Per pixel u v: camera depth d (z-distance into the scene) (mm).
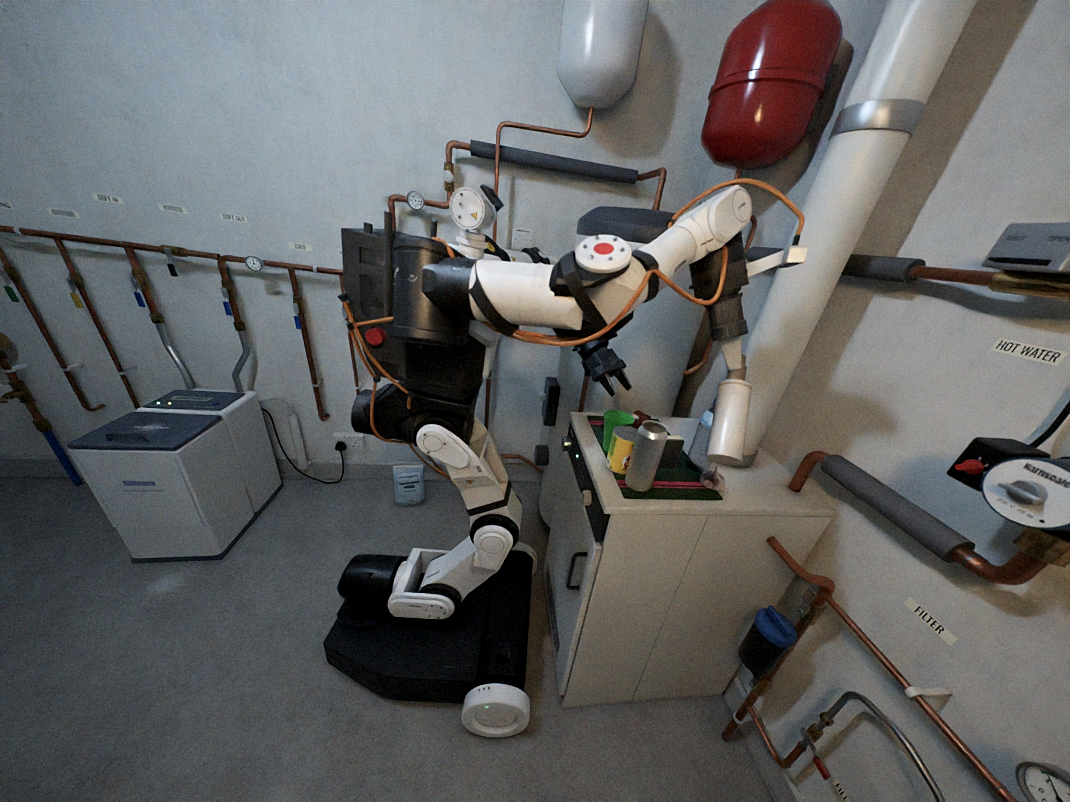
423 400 840
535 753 1094
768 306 877
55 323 1540
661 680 1197
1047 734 595
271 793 972
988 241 684
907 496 782
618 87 1209
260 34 1228
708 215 554
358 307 711
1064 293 536
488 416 1907
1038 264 532
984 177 697
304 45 1250
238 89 1280
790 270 823
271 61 1258
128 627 1278
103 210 1389
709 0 1325
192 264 1496
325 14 1224
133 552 1455
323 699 1152
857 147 707
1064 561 530
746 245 1224
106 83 1243
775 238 1176
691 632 1086
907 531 695
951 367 722
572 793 1031
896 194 839
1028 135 647
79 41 1197
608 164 1507
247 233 1468
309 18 1224
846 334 927
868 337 875
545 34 1307
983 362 679
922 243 783
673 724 1203
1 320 1515
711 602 1027
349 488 1981
